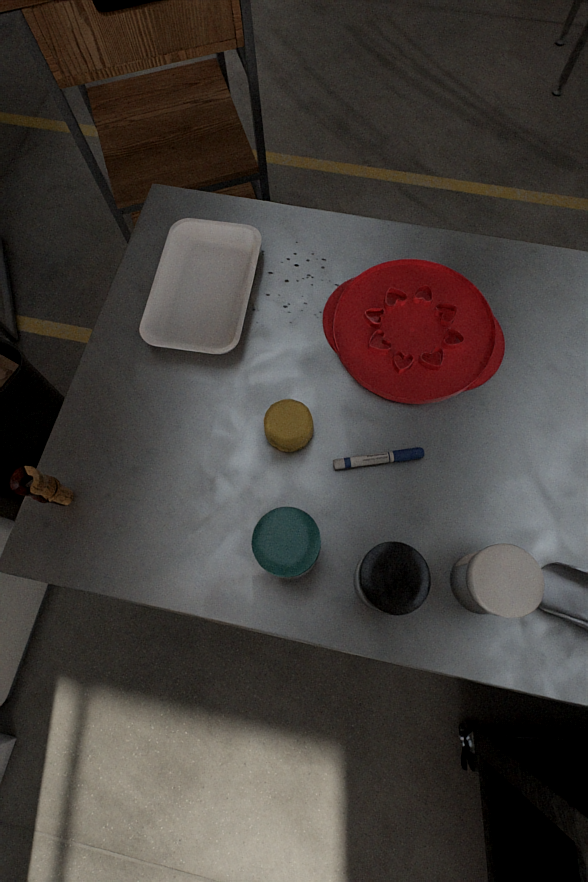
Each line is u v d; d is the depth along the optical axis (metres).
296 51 2.260
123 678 1.399
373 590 0.555
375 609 0.609
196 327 0.786
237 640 1.428
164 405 0.743
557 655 0.621
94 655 1.420
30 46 0.977
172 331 0.784
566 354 0.762
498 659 0.620
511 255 0.826
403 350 0.765
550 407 0.733
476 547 0.667
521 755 0.989
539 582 0.555
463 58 2.229
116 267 1.872
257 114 1.260
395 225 0.850
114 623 1.448
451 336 0.773
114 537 0.678
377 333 0.773
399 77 2.194
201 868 1.250
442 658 0.622
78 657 1.419
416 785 1.303
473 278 0.811
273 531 0.578
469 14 2.329
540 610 0.639
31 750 1.342
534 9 2.334
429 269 0.815
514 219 1.921
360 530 0.677
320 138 2.078
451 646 0.626
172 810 1.292
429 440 0.719
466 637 0.629
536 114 2.107
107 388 0.754
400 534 0.674
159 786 1.310
